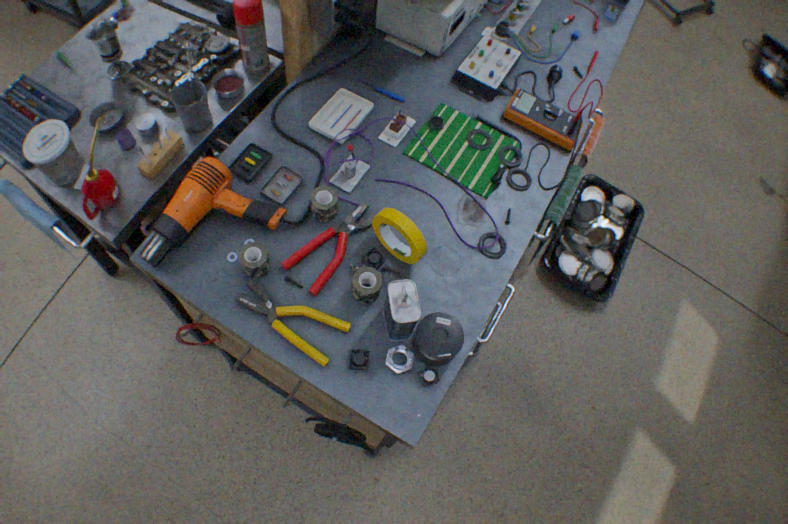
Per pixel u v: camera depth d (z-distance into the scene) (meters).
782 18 3.203
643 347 1.953
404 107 1.191
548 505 1.678
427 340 0.908
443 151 1.140
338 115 1.161
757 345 1.995
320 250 1.021
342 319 0.966
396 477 1.689
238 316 0.951
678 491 1.715
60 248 1.926
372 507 1.640
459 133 1.165
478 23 1.346
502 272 1.033
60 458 1.593
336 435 1.002
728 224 2.254
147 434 1.670
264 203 1.013
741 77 2.761
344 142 1.134
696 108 2.570
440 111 1.188
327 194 1.027
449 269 1.026
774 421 1.850
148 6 1.294
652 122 2.477
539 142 1.182
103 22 1.078
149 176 1.045
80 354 1.759
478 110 1.206
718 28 2.960
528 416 1.809
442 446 1.745
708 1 3.097
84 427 1.651
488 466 1.725
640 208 2.135
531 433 1.784
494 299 1.007
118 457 1.624
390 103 1.192
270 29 1.273
